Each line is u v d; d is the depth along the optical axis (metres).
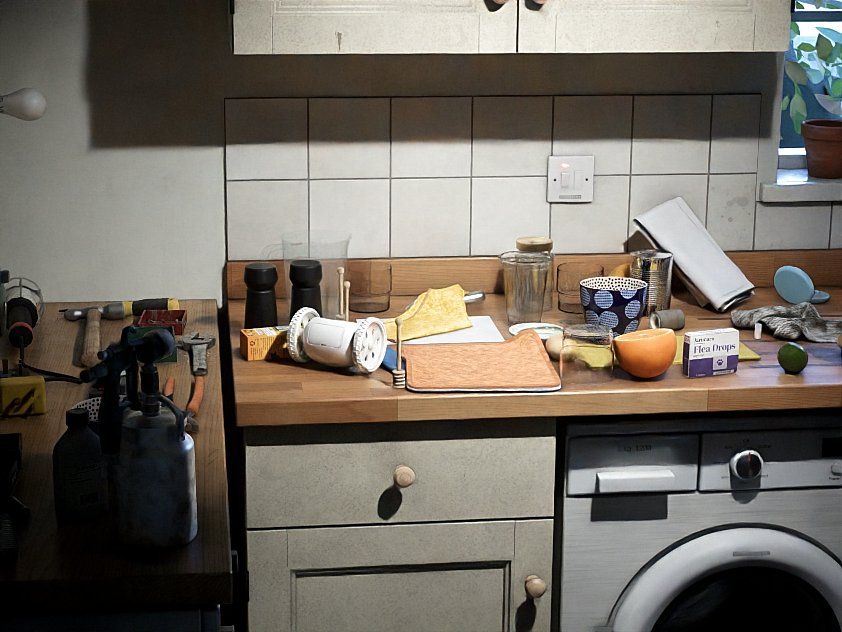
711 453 2.787
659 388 2.694
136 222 3.164
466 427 2.686
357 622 2.754
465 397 2.652
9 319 2.882
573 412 2.680
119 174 3.138
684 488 2.797
